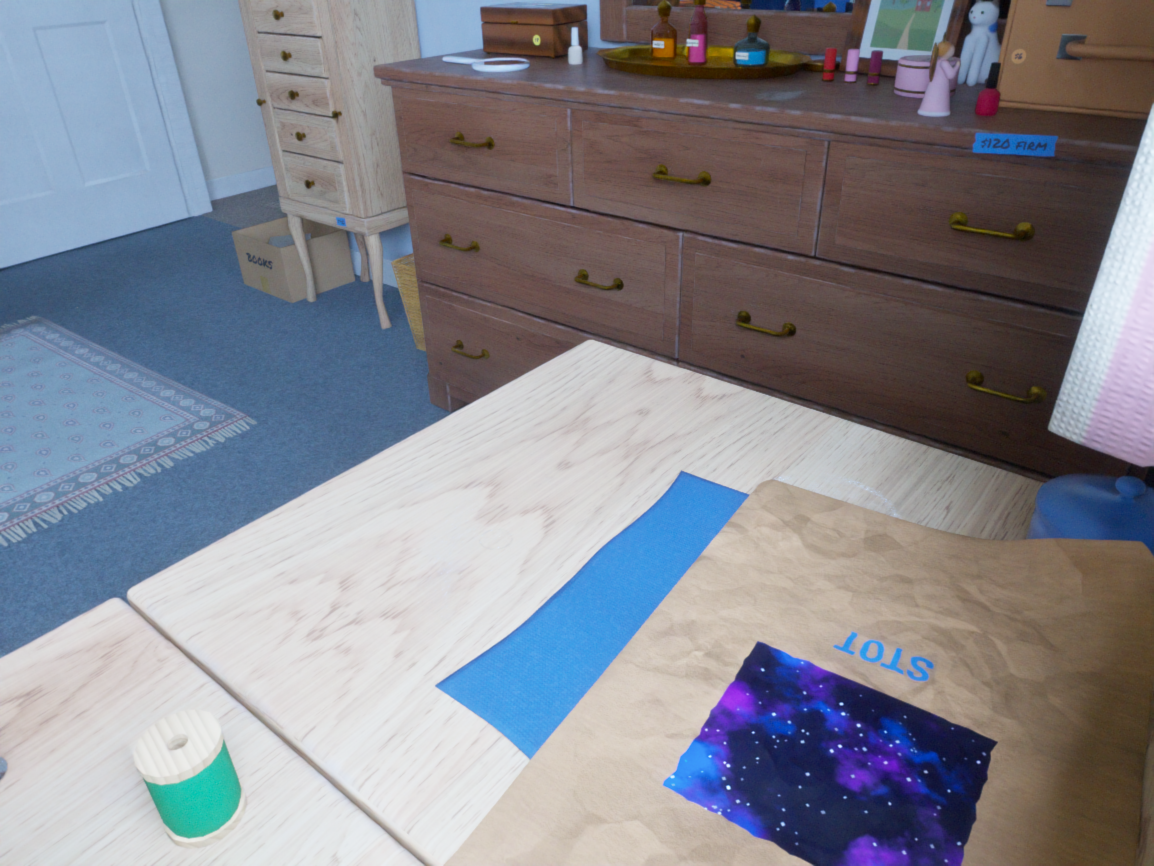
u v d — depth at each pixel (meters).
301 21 2.201
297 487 1.873
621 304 1.605
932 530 0.466
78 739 0.361
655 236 1.491
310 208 2.540
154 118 3.440
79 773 0.346
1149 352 0.240
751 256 1.384
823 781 0.332
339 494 0.515
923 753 0.342
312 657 0.399
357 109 2.265
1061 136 1.036
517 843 0.313
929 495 0.499
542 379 0.640
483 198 1.726
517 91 1.536
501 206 1.703
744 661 0.388
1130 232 0.235
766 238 1.353
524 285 1.753
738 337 1.465
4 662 0.401
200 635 0.413
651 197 1.458
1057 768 0.336
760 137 1.287
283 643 0.407
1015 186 1.089
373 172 2.368
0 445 2.044
